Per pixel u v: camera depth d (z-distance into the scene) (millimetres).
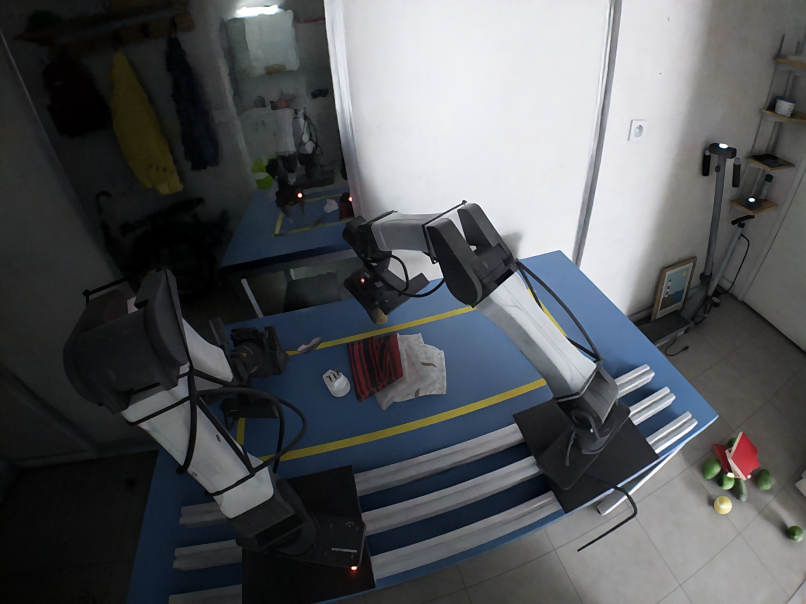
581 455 487
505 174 1056
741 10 980
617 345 741
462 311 839
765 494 950
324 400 607
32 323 628
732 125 1301
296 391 617
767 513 887
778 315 1680
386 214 625
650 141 1158
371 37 708
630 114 1059
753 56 1129
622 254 1448
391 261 1068
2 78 373
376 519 411
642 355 713
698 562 801
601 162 1123
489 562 873
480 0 746
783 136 1476
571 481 451
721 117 1244
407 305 852
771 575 707
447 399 629
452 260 454
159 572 293
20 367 657
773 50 1156
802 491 915
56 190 535
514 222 1172
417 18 721
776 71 1220
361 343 727
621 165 1165
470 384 660
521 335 467
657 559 835
